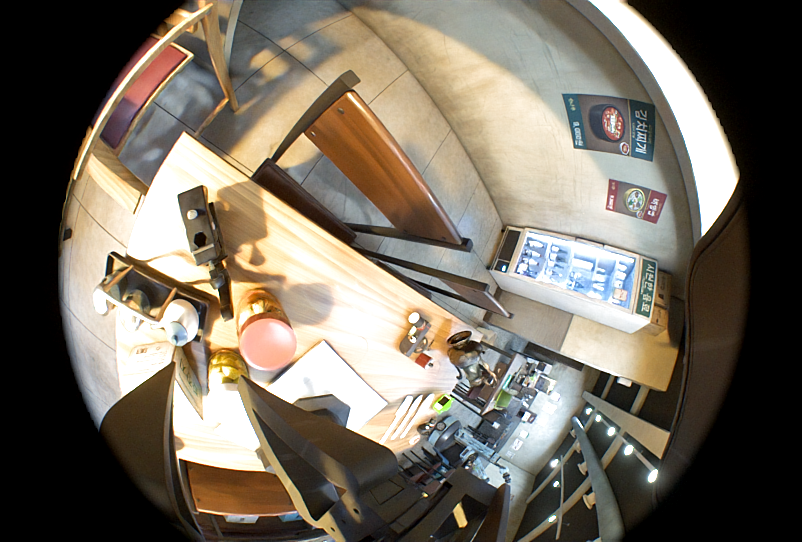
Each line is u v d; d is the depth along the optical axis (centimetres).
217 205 22.4
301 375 37.6
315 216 58.1
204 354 24.1
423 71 104.1
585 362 175.0
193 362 22.5
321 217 59.4
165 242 17.4
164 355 15.7
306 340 38.0
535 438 444.5
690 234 55.5
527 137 117.1
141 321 11.6
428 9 54.1
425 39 77.3
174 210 17.5
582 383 440.4
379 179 35.1
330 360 41.8
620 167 82.0
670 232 76.2
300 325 36.6
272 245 30.1
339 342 43.5
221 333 26.3
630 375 124.5
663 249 93.3
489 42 64.1
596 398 283.4
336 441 5.2
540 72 66.4
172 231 18.0
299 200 53.6
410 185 31.9
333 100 20.9
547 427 441.3
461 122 137.1
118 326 10.3
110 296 5.9
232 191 23.5
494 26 52.2
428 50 85.4
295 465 5.4
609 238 143.8
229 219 24.3
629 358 133.8
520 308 247.6
